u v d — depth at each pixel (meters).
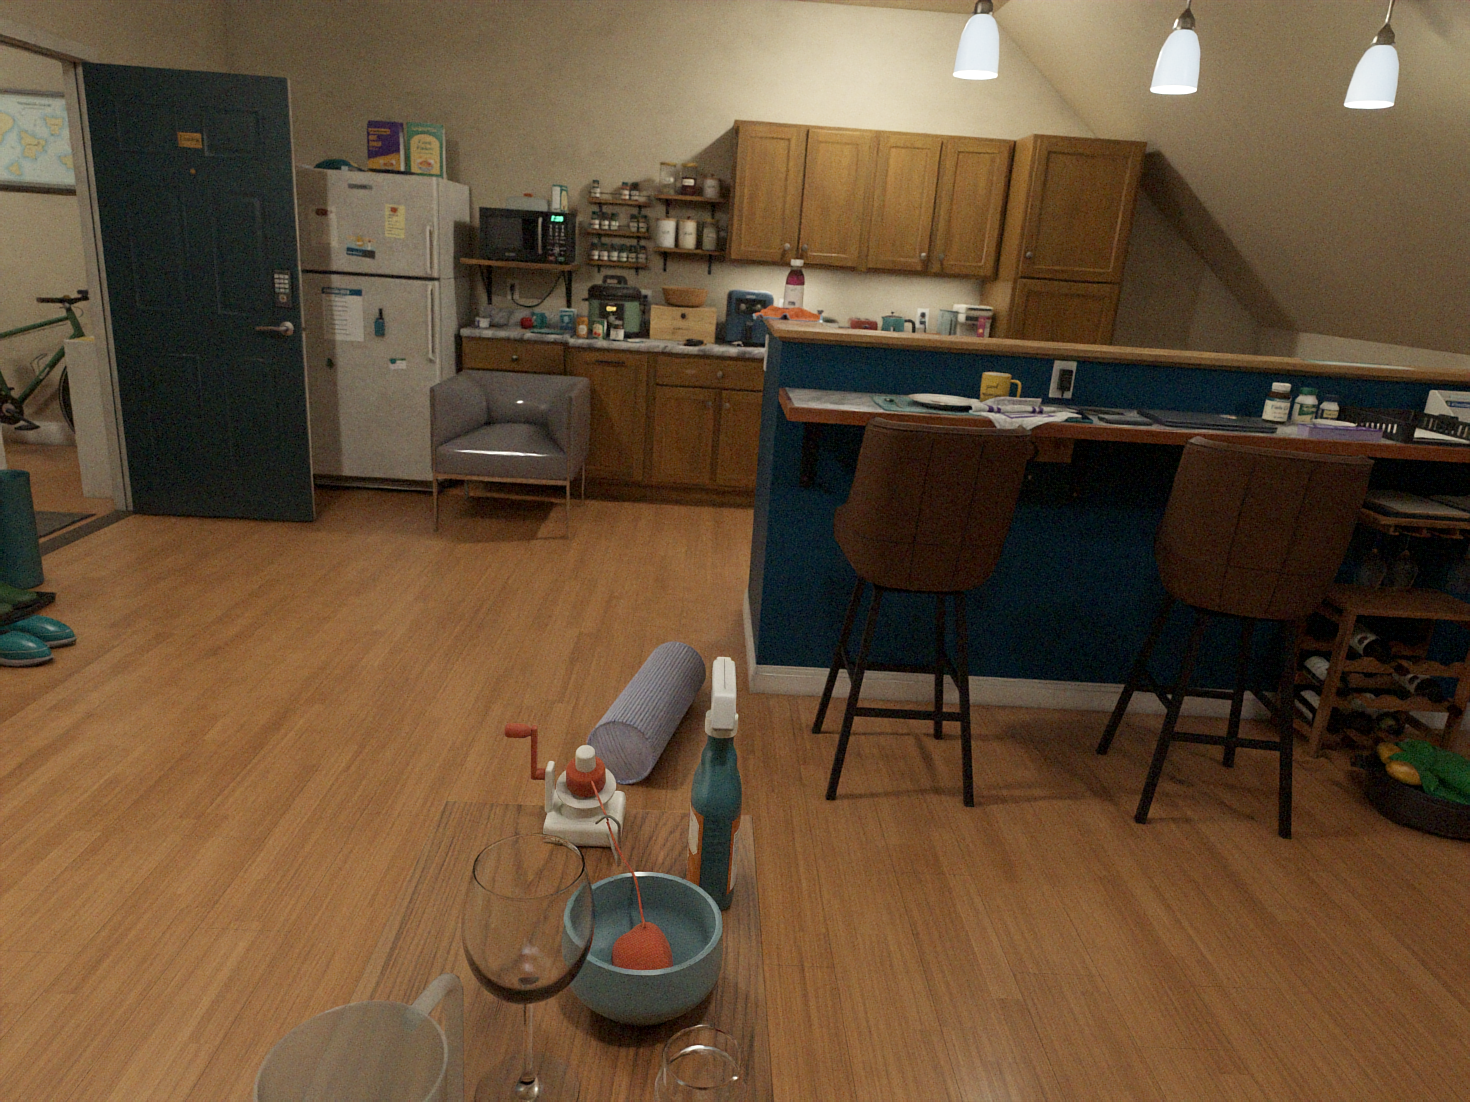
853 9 5.498
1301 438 2.718
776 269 5.902
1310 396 2.962
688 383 5.463
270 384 4.675
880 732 3.114
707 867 1.020
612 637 3.720
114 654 3.294
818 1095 1.749
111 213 4.420
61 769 2.601
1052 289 5.348
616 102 5.617
